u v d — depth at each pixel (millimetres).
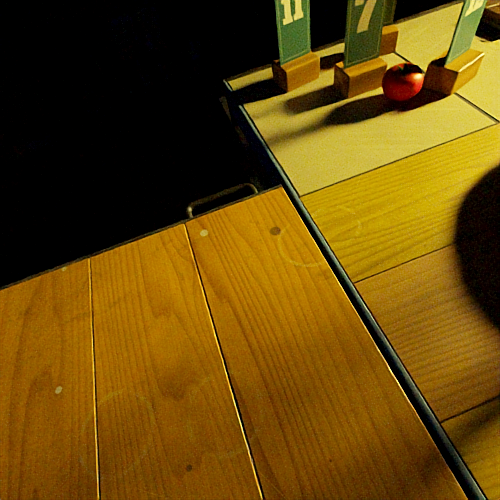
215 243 407
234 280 372
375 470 254
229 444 279
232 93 602
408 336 307
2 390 340
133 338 350
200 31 2699
